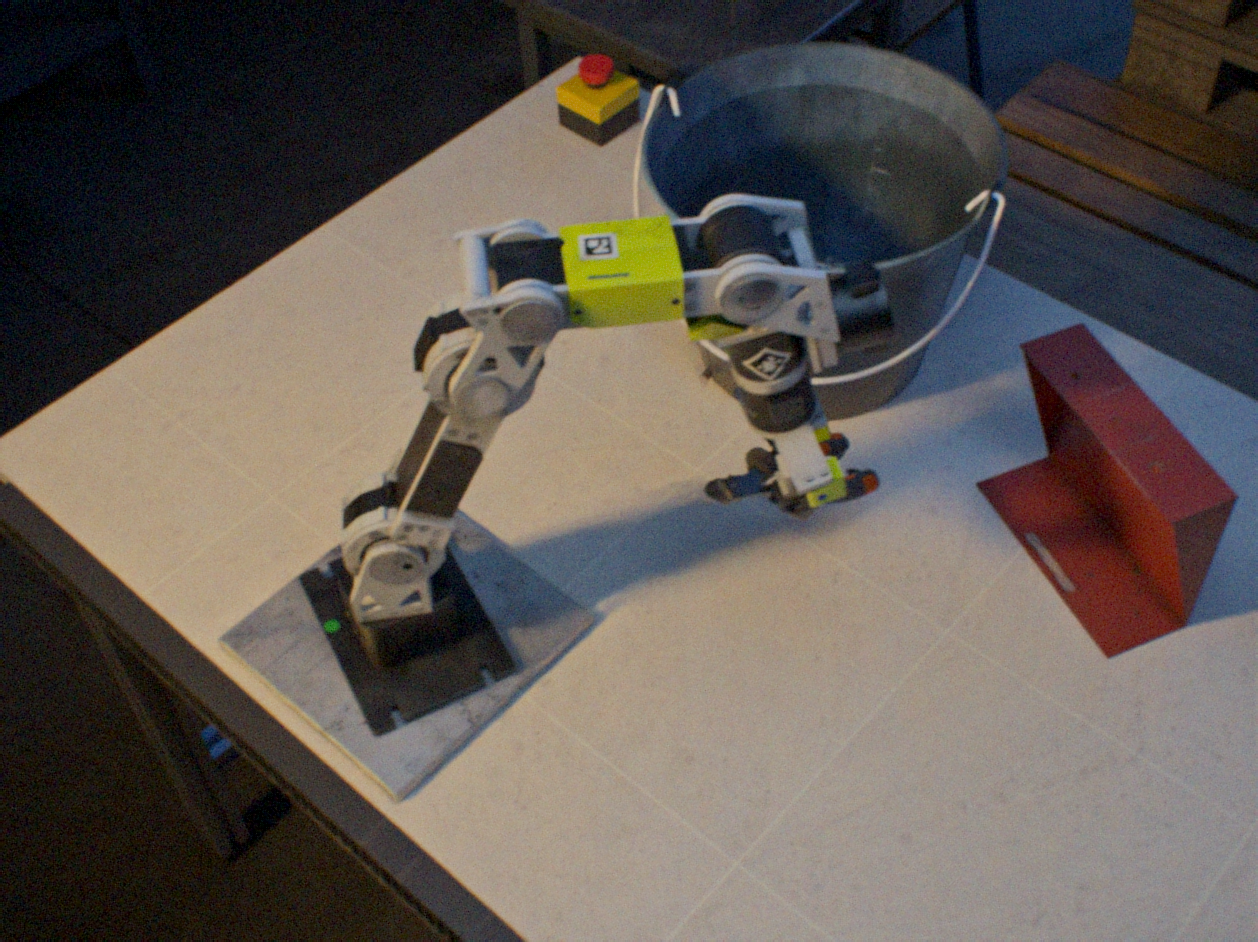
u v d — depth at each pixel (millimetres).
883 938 1125
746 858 1170
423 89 3208
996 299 1564
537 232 1041
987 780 1206
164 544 1390
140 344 2732
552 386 1504
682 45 1897
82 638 2316
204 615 1337
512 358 1035
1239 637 1286
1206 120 2328
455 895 1161
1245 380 1898
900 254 1545
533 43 2060
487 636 1286
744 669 1282
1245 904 1133
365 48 3314
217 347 1556
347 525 1184
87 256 2894
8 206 3000
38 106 3214
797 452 1141
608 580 1347
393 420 1481
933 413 1464
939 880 1153
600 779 1218
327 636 1292
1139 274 2030
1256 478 1399
